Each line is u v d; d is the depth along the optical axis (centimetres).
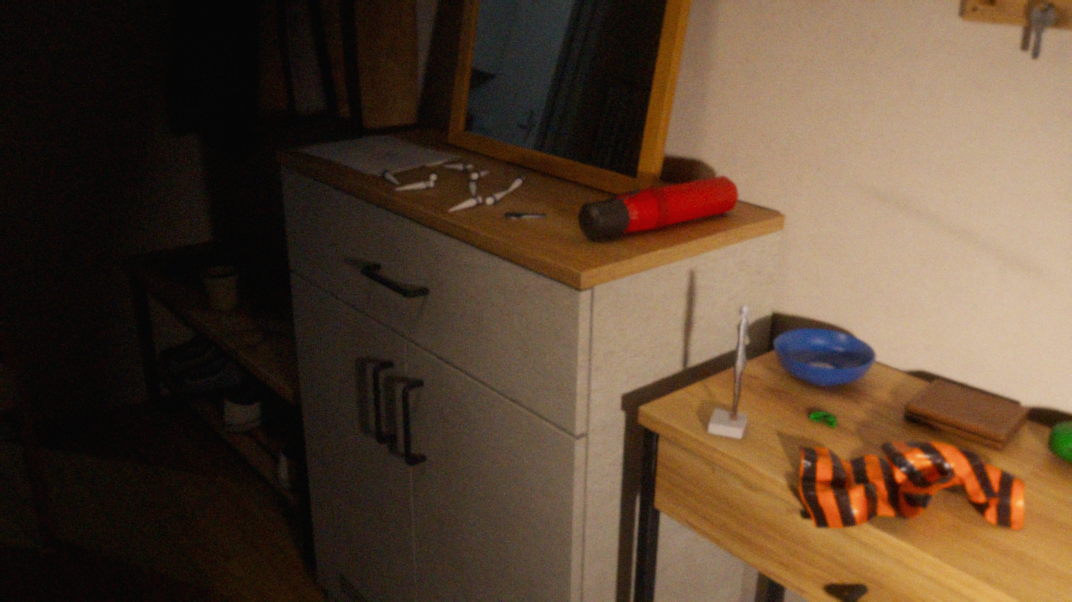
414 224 132.6
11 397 197.9
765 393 115.0
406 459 143.4
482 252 121.5
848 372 113.2
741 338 101.5
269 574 207.0
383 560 166.5
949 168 111.7
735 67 132.0
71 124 246.2
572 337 111.4
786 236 132.0
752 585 152.7
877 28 114.6
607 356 114.5
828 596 96.8
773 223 128.1
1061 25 97.5
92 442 257.6
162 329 278.4
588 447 117.2
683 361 124.7
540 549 127.1
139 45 251.3
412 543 156.1
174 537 218.7
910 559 87.2
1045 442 104.8
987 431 103.1
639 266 112.9
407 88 183.9
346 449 167.6
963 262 113.1
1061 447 99.2
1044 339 107.7
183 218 272.8
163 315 277.4
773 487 98.1
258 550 214.8
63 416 265.7
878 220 120.5
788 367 116.4
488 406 128.8
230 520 225.3
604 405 116.8
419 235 132.3
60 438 259.3
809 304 131.6
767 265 130.8
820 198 126.3
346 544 177.5
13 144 238.7
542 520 125.1
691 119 140.2
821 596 97.5
